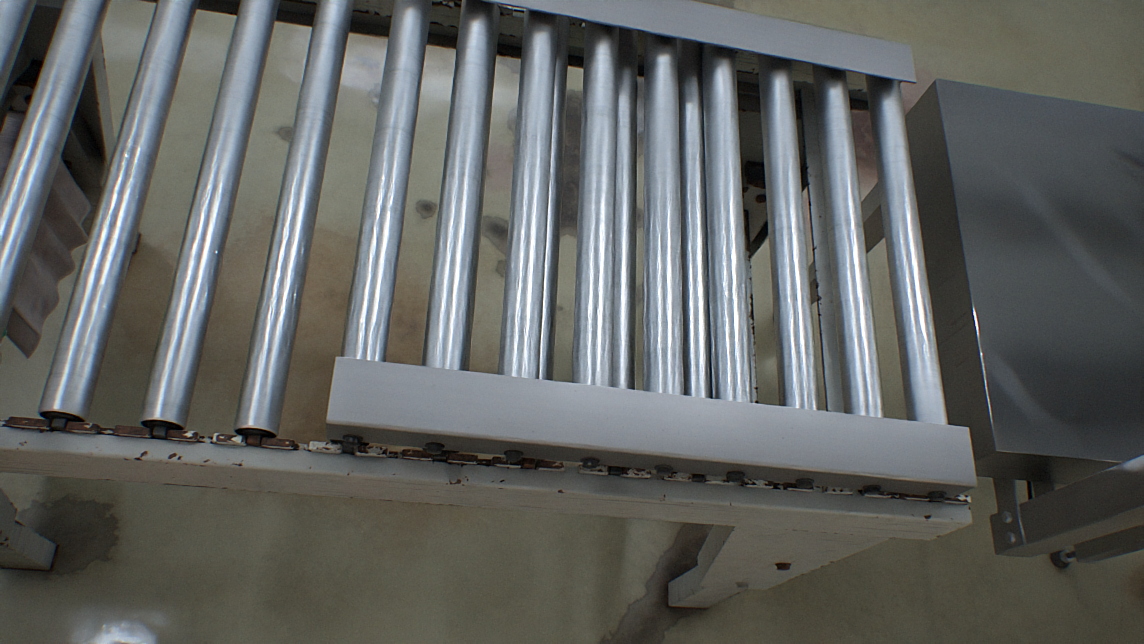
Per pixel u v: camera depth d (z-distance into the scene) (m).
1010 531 1.154
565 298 1.804
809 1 2.266
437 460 0.890
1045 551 1.158
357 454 0.875
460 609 1.531
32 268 1.322
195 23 1.899
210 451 0.852
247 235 1.730
